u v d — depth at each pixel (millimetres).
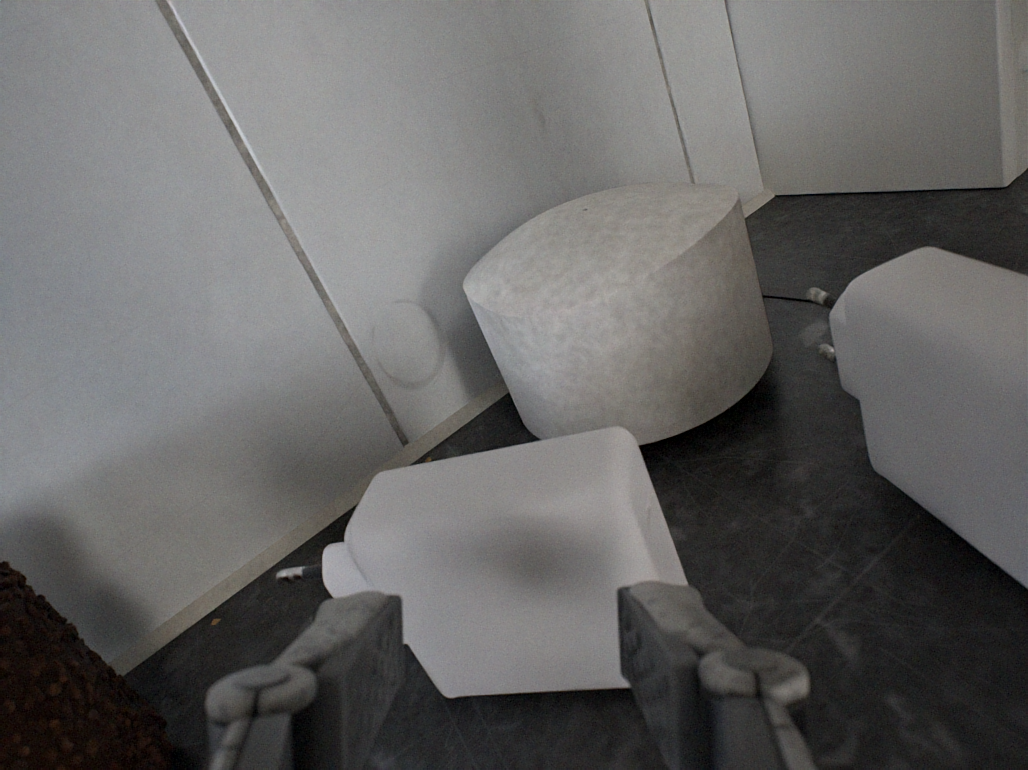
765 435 223
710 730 77
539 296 217
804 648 156
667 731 86
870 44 312
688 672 82
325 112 250
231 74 230
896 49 305
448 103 276
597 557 135
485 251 299
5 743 141
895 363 150
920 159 323
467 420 304
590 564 137
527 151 302
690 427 226
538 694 172
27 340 212
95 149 212
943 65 294
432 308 289
